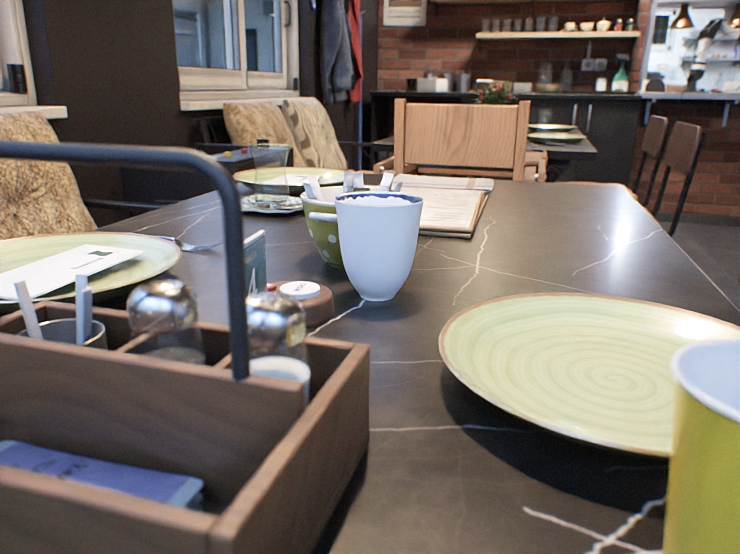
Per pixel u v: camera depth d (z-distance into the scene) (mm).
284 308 267
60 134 1638
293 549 227
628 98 3811
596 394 369
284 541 217
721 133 4155
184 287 292
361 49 4061
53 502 194
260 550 197
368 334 471
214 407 251
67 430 282
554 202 1034
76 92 1680
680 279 620
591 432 326
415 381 397
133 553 189
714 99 3909
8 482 198
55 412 281
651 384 382
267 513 199
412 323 494
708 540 204
